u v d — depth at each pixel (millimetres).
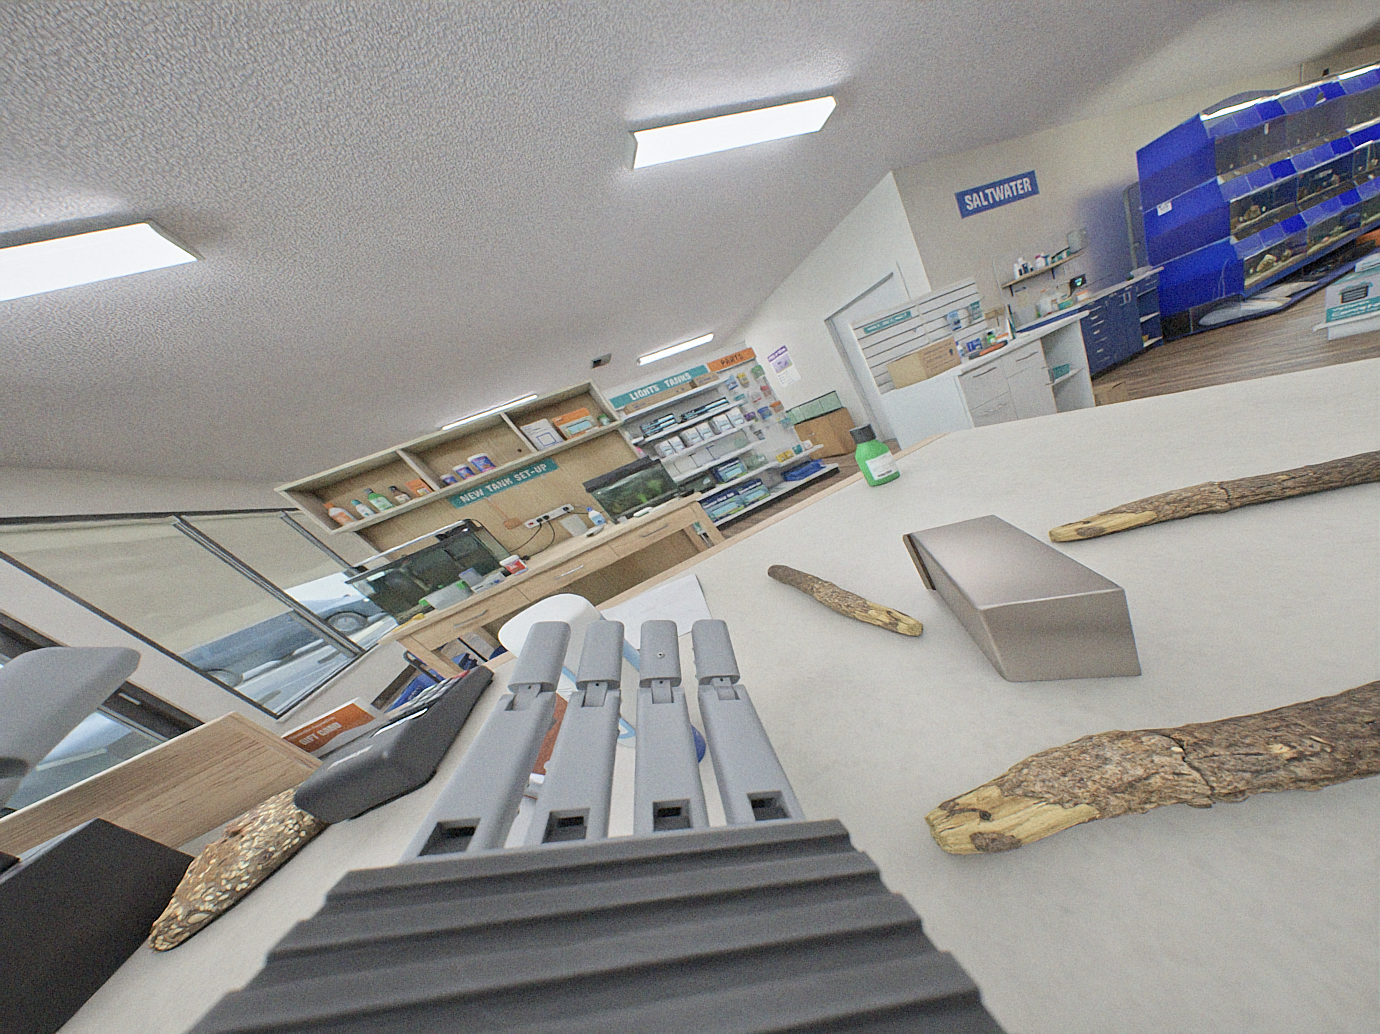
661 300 3157
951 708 173
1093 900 103
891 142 2298
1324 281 3116
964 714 167
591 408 1917
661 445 3235
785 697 221
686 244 2459
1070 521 272
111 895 248
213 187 1086
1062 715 151
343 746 430
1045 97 2540
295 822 275
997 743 151
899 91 1889
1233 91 3800
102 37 762
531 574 1420
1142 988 88
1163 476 278
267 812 283
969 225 2957
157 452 2259
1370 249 3434
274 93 947
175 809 347
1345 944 83
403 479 1696
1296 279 3394
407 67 1006
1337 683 125
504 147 1327
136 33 774
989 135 2733
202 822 356
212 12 788
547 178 1526
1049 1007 90
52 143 874
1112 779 113
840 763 169
